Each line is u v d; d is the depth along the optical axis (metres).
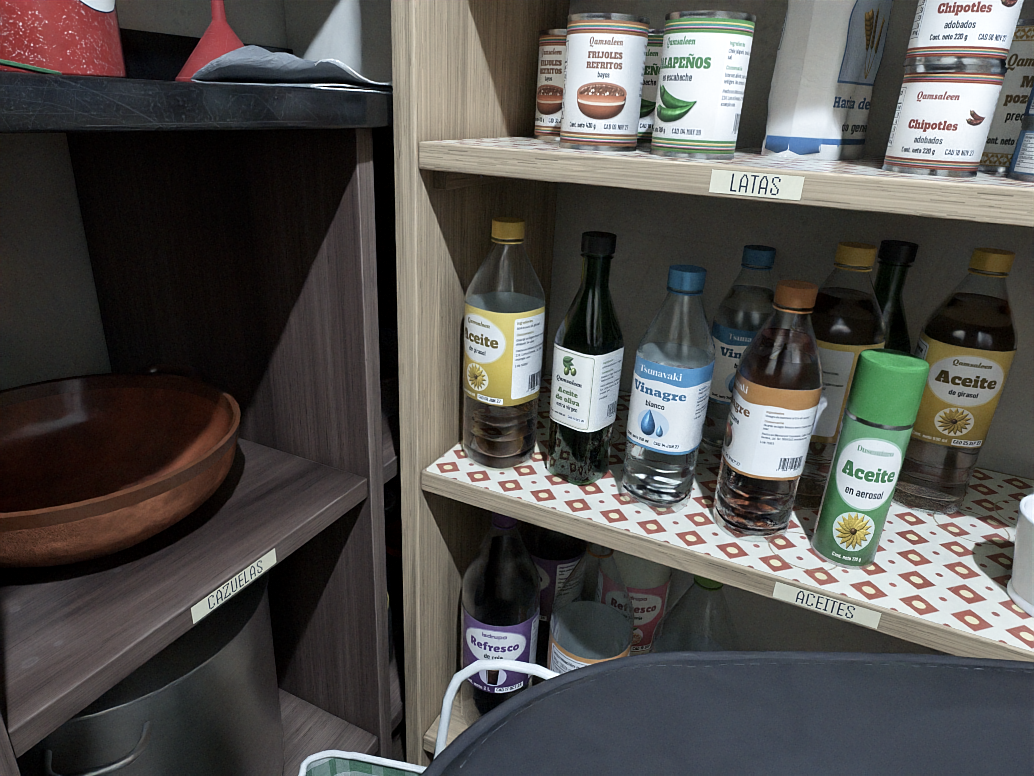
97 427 0.776
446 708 0.630
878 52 0.649
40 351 0.835
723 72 0.548
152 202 0.778
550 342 1.047
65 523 0.538
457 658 0.982
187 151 0.729
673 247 0.918
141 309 0.849
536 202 0.905
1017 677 0.202
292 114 0.529
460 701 0.982
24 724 0.458
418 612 0.842
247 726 0.739
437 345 0.747
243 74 0.665
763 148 0.671
